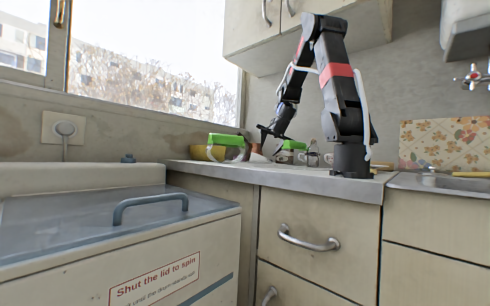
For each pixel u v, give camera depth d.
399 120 0.689
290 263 0.384
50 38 0.509
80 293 0.211
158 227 0.281
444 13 0.522
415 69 0.666
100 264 0.224
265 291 0.418
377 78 0.736
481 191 0.494
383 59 0.726
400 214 0.279
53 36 0.513
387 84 0.715
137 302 0.256
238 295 0.488
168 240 0.287
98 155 0.582
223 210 0.381
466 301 0.236
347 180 0.309
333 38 0.433
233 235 0.393
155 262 0.273
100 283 0.225
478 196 0.224
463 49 0.537
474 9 0.455
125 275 0.245
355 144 0.330
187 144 0.811
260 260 0.430
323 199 0.349
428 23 0.650
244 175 0.445
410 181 0.351
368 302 0.300
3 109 0.444
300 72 0.620
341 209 0.329
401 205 0.279
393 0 0.713
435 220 0.256
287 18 0.676
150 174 0.578
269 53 0.829
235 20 0.839
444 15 0.521
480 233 0.231
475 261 0.233
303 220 0.371
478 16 0.456
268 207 0.422
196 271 0.326
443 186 0.537
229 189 0.523
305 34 0.491
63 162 0.484
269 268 0.414
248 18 0.791
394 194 0.284
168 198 0.310
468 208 0.238
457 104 0.600
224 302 0.380
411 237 0.271
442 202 0.253
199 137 0.856
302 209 0.373
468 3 0.459
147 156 0.690
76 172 0.450
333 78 0.387
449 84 0.613
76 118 0.534
